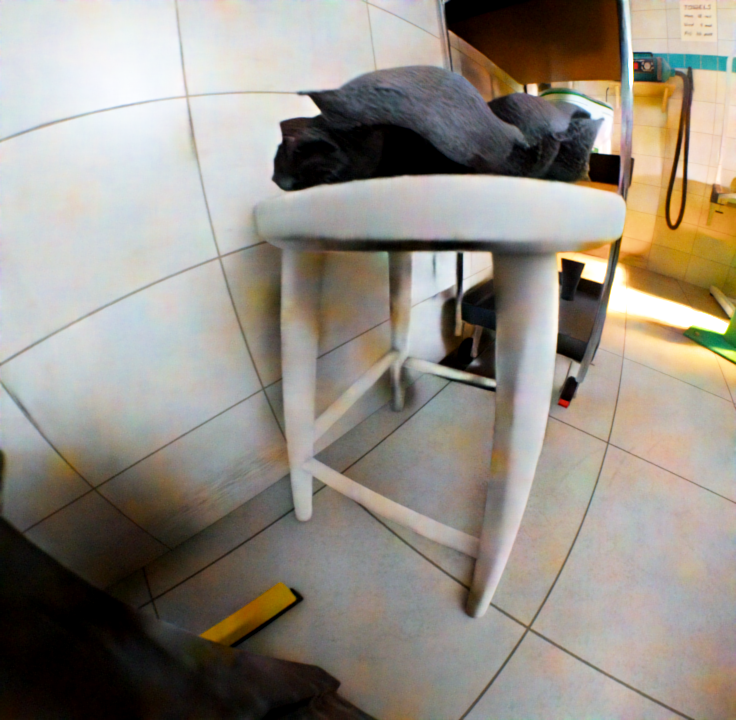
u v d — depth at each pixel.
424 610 0.276
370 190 0.097
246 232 0.309
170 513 0.339
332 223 0.111
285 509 0.434
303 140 0.129
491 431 0.532
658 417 0.449
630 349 0.679
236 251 0.309
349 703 0.173
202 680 0.061
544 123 0.100
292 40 0.222
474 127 0.107
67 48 0.085
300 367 0.255
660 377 0.551
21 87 0.076
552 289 0.120
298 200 0.115
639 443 0.414
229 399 0.369
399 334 0.446
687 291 1.039
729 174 0.675
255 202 0.301
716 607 0.131
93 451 0.239
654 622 0.164
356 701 0.180
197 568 0.330
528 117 0.103
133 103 0.157
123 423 0.264
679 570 0.201
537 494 0.395
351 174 0.115
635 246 1.372
